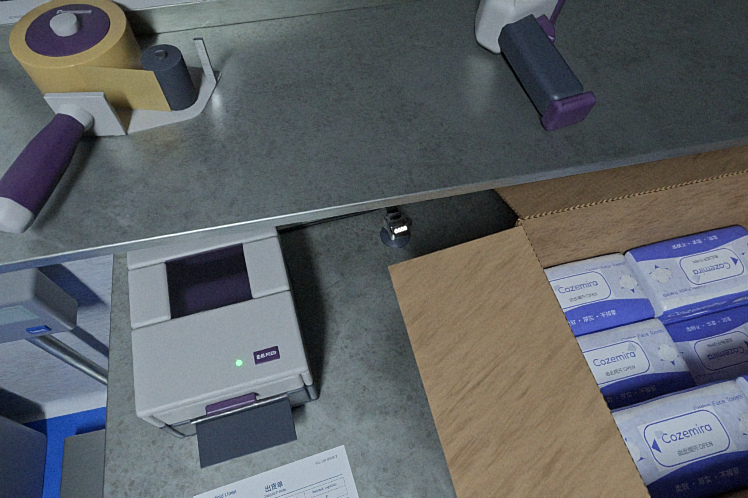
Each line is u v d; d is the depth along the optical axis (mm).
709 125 487
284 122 481
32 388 1400
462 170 455
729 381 563
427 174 452
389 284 830
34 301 828
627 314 666
